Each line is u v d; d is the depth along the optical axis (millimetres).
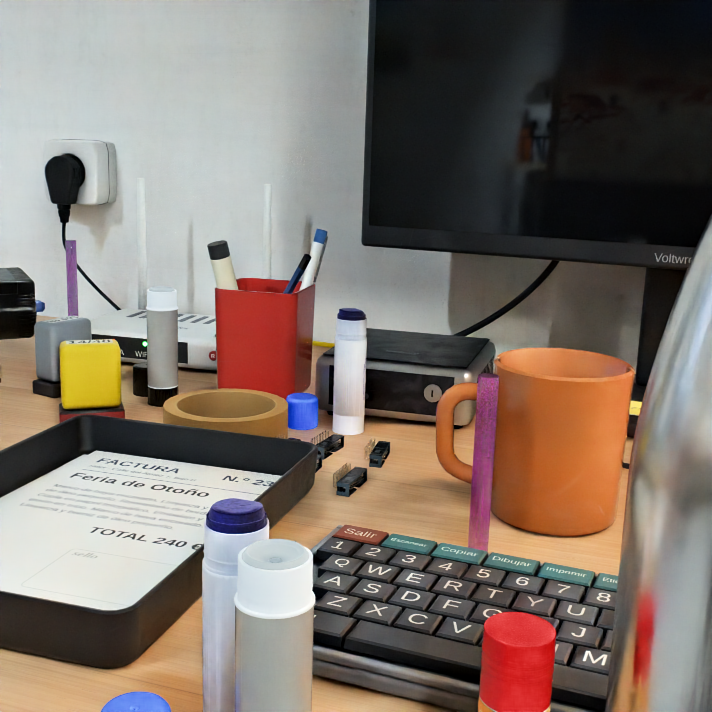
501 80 800
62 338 813
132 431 662
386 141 845
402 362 765
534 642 277
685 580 255
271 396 754
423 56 819
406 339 845
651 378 271
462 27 803
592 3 763
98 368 739
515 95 798
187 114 1069
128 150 1101
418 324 1031
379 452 679
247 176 1060
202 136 1068
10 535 525
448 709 393
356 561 483
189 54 1054
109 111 1099
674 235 775
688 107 753
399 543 505
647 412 269
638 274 948
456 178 829
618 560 538
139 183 1017
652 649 266
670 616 260
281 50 1019
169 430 654
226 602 342
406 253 1019
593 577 477
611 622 430
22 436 716
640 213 781
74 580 476
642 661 270
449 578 467
